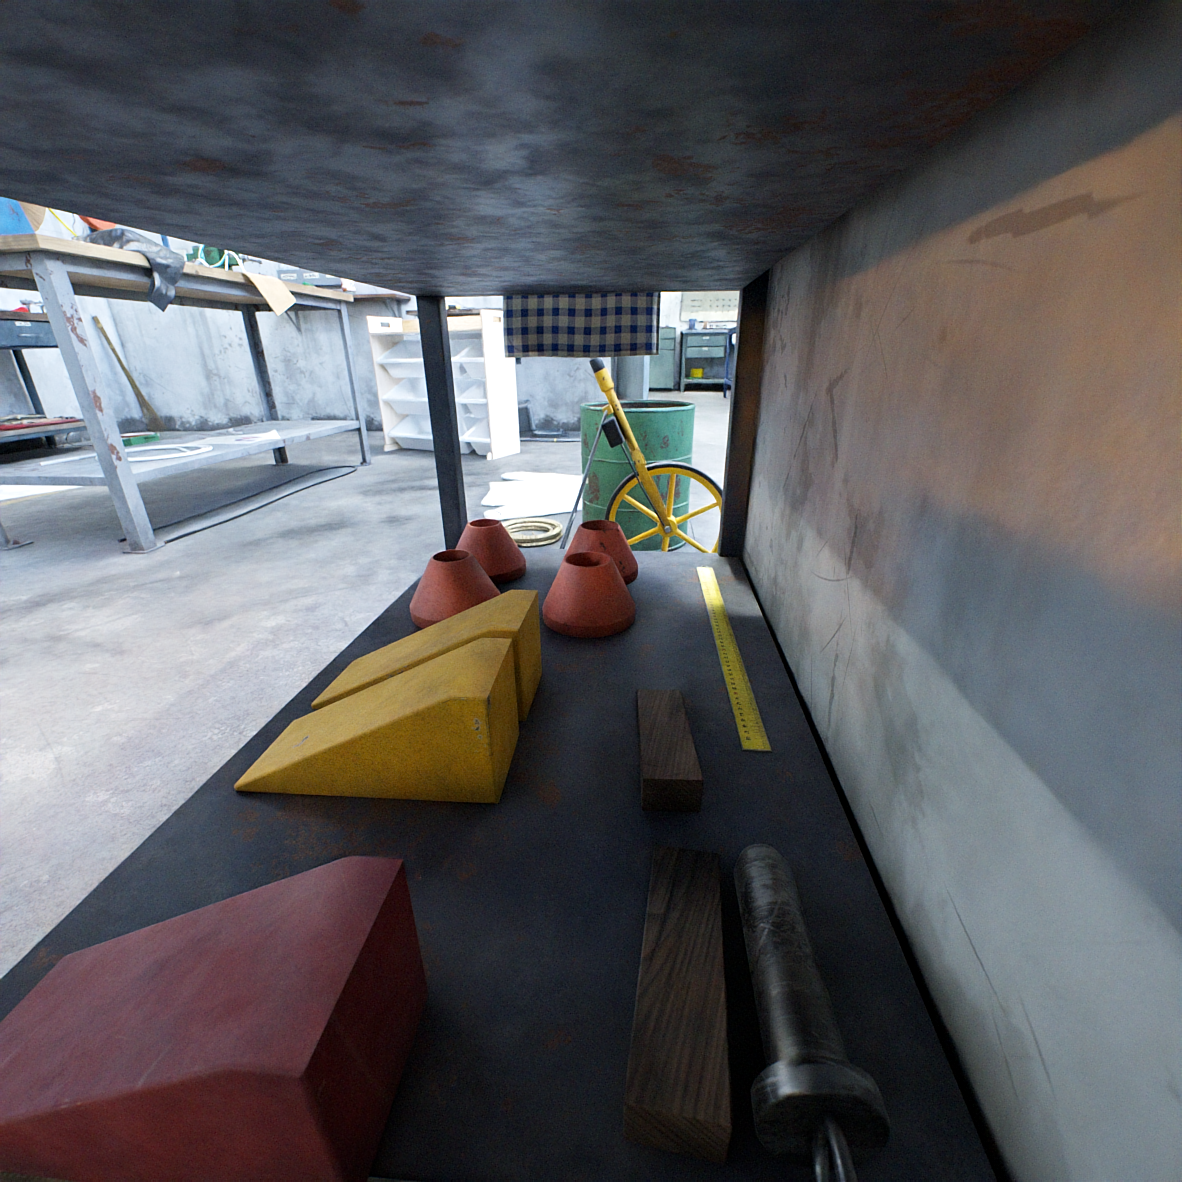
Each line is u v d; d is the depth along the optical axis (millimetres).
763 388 900
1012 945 263
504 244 505
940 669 336
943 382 343
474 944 360
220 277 1950
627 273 695
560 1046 305
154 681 1031
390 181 319
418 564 1601
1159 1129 185
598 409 1521
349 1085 236
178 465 1846
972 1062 290
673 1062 272
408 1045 302
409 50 183
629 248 532
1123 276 212
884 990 330
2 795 761
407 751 456
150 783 781
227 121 234
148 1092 214
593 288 847
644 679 653
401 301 4137
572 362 4182
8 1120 235
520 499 2252
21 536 1910
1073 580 233
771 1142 252
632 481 1336
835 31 174
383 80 202
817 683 574
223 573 1552
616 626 756
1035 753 252
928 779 346
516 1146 266
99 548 1774
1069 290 240
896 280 414
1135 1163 193
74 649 1149
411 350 3523
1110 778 211
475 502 2274
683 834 441
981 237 306
